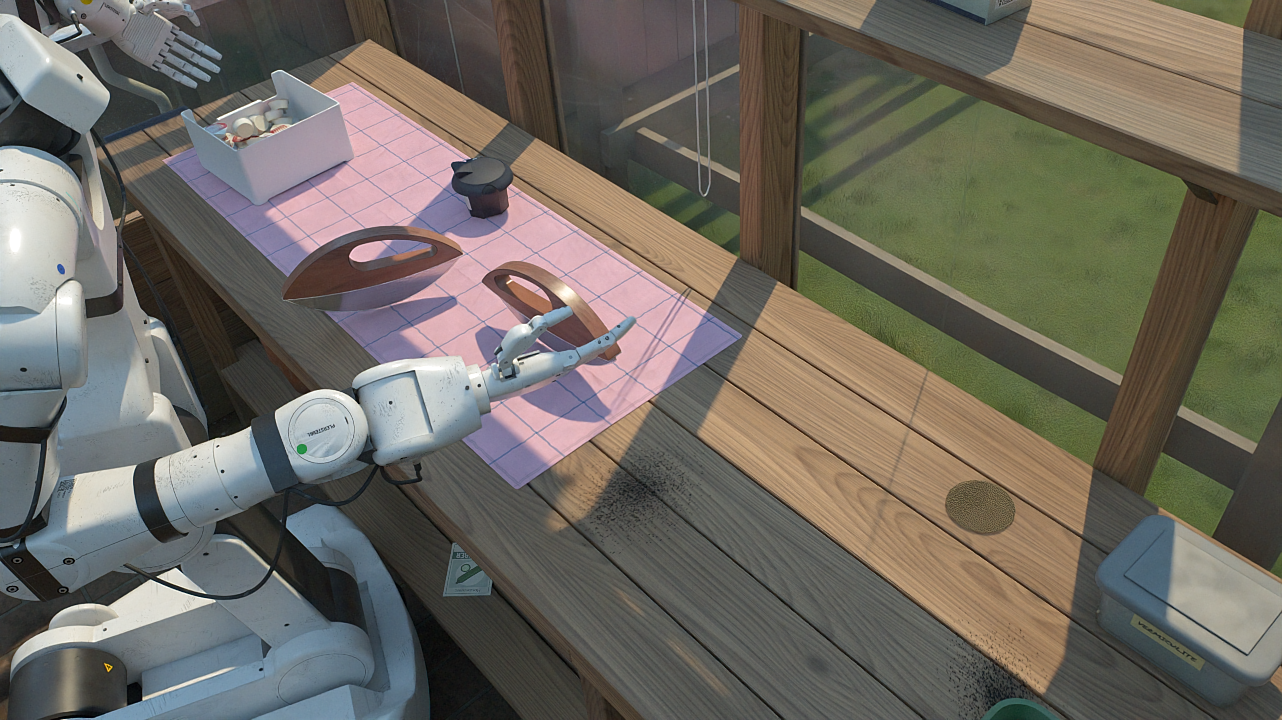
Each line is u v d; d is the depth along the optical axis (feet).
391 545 6.213
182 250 5.871
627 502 4.071
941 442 4.197
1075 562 3.739
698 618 3.666
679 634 3.623
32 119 3.145
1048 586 3.673
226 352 7.426
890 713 3.361
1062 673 3.426
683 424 4.361
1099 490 3.970
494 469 4.237
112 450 3.802
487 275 4.727
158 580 3.692
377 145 6.185
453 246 4.940
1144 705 3.327
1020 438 4.187
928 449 4.174
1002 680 3.418
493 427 4.412
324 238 5.513
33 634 6.912
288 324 5.008
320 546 5.735
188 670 5.358
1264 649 3.132
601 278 5.115
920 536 3.865
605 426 4.372
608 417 4.412
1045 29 2.920
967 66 2.783
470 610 5.841
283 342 4.912
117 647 5.194
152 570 4.235
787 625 3.623
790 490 4.064
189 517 3.387
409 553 6.161
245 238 5.564
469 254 5.326
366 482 3.554
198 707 4.862
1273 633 3.169
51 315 2.830
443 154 6.063
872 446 4.205
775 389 4.478
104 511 3.312
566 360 3.562
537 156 5.987
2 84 3.215
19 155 3.104
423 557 6.133
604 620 3.684
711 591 3.745
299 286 4.765
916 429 4.259
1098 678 3.405
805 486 4.074
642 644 3.603
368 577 5.785
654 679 3.502
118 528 3.325
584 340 4.392
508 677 5.518
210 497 3.374
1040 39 2.869
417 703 5.260
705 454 4.229
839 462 4.153
